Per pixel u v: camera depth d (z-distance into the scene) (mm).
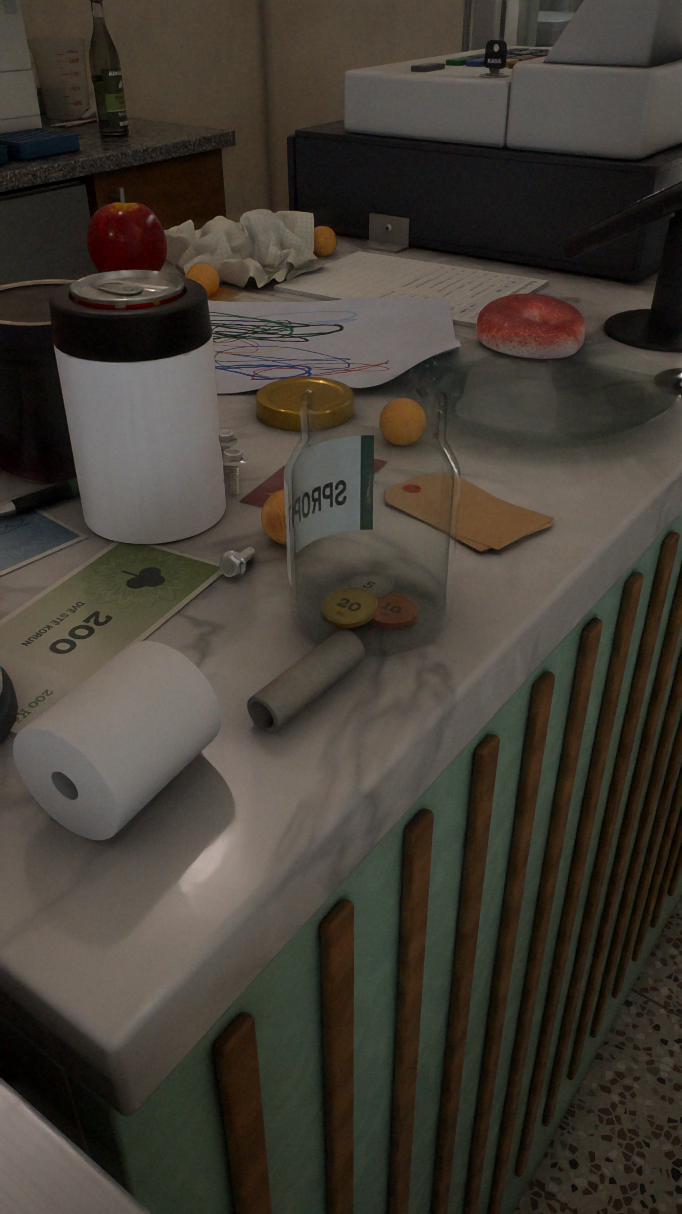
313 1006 405
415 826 421
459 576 479
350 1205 521
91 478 492
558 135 883
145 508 492
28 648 430
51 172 2095
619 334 768
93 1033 279
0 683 382
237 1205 398
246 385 694
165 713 334
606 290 882
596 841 782
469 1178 792
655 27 810
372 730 384
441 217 977
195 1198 372
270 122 3467
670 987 1303
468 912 526
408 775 386
